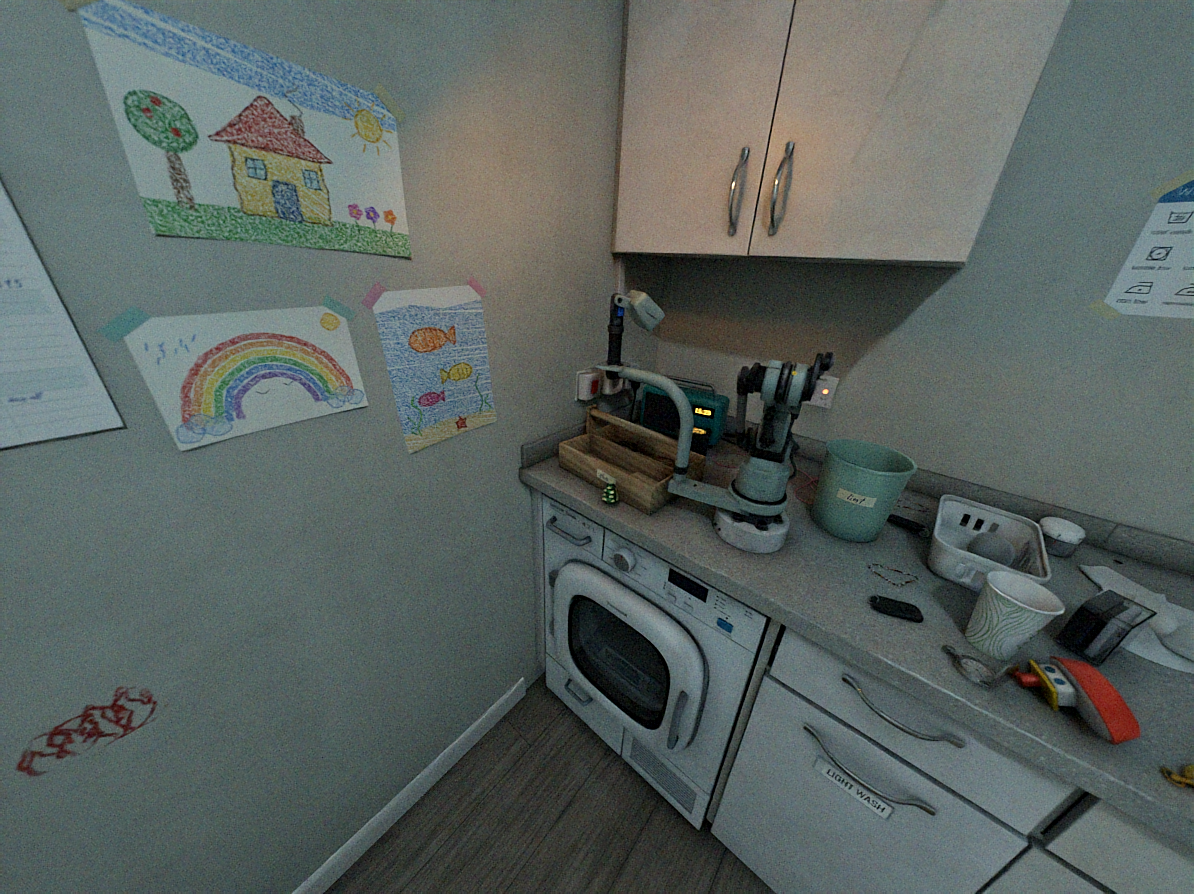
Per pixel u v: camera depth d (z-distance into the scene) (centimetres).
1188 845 41.4
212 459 55.0
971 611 65.0
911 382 95.9
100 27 38.6
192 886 70.7
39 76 37.0
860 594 67.3
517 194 78.9
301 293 57.1
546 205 85.0
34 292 39.9
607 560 95.8
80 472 46.2
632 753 116.6
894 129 62.4
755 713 77.8
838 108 65.9
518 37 69.8
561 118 81.4
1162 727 49.2
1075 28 67.3
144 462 50.0
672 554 76.5
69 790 53.9
